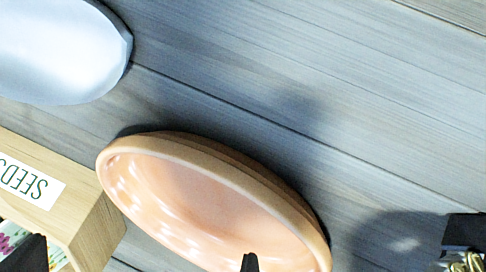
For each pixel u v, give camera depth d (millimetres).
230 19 297
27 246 158
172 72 356
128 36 339
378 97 293
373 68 279
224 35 308
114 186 465
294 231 375
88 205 519
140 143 387
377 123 309
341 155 346
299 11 271
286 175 391
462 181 314
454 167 308
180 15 311
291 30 283
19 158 537
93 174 531
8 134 547
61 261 578
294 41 289
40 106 478
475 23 241
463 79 259
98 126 459
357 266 449
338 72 292
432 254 386
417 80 272
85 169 533
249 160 387
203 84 352
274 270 480
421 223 364
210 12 299
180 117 393
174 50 338
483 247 316
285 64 305
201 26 311
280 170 389
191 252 503
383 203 365
